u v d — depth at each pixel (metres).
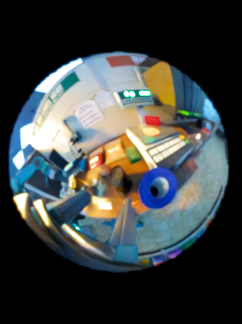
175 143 0.182
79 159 0.450
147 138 0.249
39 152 0.267
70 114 0.247
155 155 0.205
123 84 0.148
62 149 0.453
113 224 0.537
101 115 0.363
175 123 0.440
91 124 0.400
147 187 0.118
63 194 0.438
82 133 0.435
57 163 0.582
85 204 0.071
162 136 0.221
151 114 0.393
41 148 0.267
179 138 0.179
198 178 0.351
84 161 0.471
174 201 0.532
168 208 0.521
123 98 0.199
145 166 0.291
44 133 0.199
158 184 0.167
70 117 0.268
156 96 0.169
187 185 0.507
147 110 0.361
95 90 0.168
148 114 0.397
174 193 0.075
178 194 0.556
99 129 0.461
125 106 0.249
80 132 0.420
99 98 0.233
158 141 0.238
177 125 0.402
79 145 0.514
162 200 0.083
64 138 0.381
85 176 0.413
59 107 0.140
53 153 0.442
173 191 0.080
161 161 0.182
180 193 0.538
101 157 0.427
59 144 0.393
